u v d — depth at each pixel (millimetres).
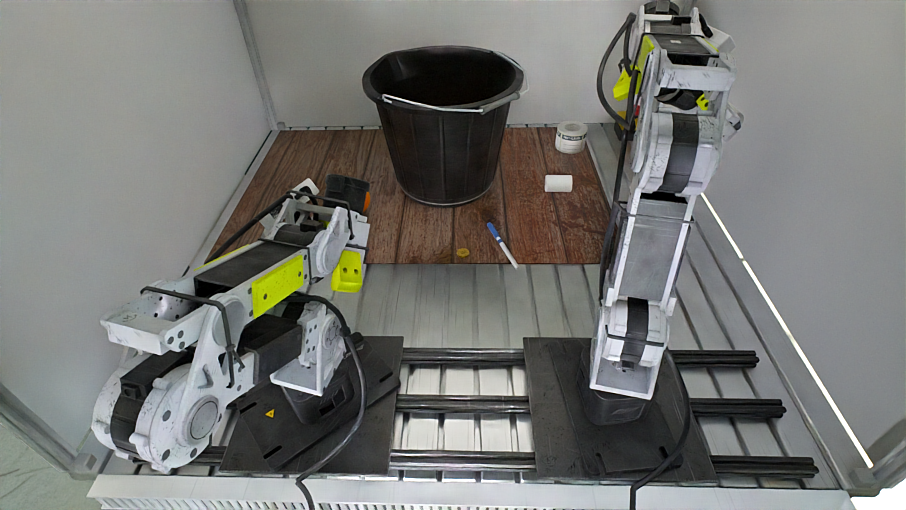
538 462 649
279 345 527
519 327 853
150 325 388
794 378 761
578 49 1260
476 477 675
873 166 656
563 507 634
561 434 677
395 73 1122
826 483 643
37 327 647
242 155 1242
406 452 671
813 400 732
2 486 1395
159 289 432
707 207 1088
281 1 1208
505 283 933
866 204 668
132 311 411
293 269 527
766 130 889
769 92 880
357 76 1327
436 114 898
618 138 1319
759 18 910
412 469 672
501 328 853
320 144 1347
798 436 692
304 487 624
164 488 669
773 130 869
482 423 722
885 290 638
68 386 697
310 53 1291
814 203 767
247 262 515
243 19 1225
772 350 801
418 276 965
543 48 1261
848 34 699
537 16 1211
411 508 662
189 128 1003
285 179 1222
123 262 809
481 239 1027
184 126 985
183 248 981
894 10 624
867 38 666
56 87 677
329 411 695
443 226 1063
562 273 948
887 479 617
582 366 686
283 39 1269
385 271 968
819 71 756
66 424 693
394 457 670
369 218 1093
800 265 799
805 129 787
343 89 1353
